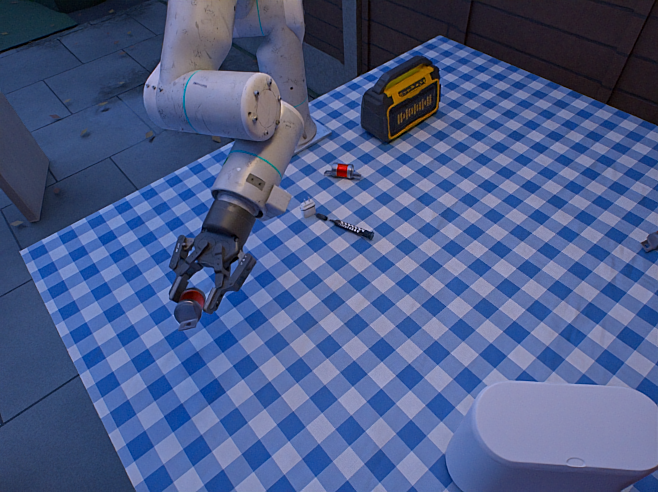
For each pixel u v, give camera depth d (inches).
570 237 41.94
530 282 39.04
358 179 48.89
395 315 37.78
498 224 43.52
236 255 27.25
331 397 33.63
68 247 45.11
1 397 64.89
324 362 35.46
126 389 35.05
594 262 39.97
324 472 30.36
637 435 22.48
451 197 46.26
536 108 55.13
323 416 32.76
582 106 54.81
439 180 48.00
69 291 41.55
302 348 36.36
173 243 44.58
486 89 58.45
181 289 27.37
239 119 25.61
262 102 26.17
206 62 28.02
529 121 53.56
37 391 65.13
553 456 22.43
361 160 50.90
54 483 56.99
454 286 39.27
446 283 39.52
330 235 43.96
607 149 49.49
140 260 43.42
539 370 33.96
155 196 49.18
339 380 34.44
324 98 59.46
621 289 38.03
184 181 50.49
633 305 36.98
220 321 38.47
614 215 43.33
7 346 70.27
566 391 23.55
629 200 44.45
